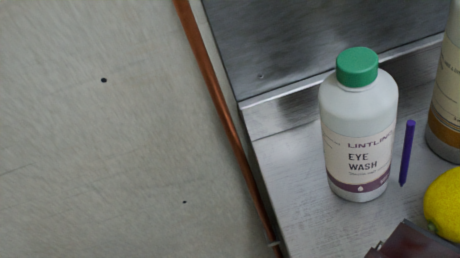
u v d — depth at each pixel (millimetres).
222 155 585
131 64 436
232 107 518
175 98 486
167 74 457
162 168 576
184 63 451
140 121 500
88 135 498
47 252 670
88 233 656
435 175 442
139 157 549
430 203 373
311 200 461
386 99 333
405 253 285
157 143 536
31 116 457
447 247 298
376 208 434
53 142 494
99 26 396
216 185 637
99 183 570
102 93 456
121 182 579
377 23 464
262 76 482
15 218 585
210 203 671
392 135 373
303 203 461
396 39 488
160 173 584
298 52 469
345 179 414
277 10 422
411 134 367
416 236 294
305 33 451
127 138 517
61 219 612
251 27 430
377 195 436
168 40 425
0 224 588
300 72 493
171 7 398
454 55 353
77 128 486
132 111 485
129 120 495
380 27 469
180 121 516
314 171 487
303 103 512
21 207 570
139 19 400
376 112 332
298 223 446
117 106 475
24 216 587
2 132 465
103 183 572
